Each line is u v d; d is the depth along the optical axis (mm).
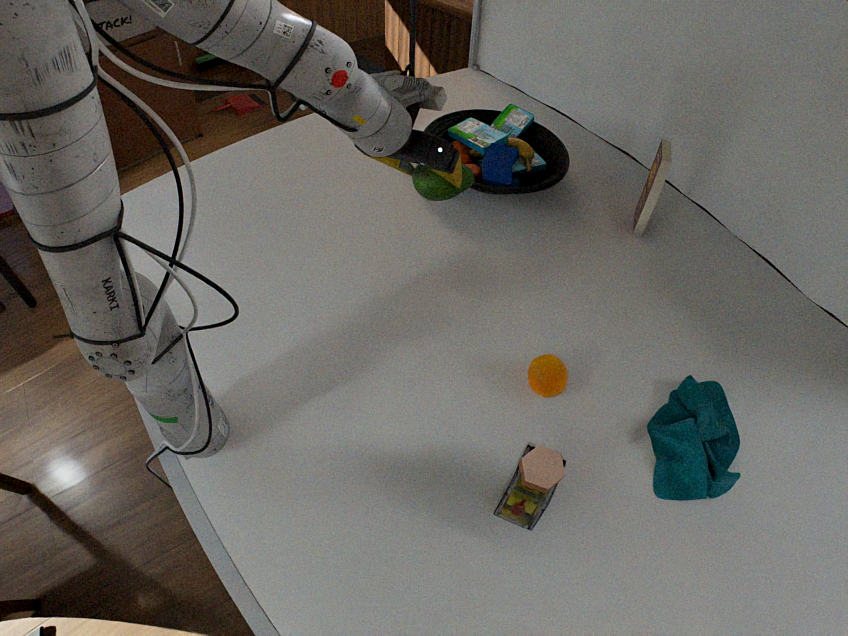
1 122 226
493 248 964
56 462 1361
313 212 1020
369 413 730
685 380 737
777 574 543
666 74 994
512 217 1027
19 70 212
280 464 670
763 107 825
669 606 525
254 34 333
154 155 2548
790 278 945
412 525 621
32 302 1779
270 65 368
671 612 519
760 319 866
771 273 960
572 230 1009
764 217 944
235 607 1140
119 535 1233
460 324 842
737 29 789
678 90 988
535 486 539
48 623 1056
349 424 717
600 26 1071
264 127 2715
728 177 991
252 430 702
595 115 1251
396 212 1025
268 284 889
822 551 563
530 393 758
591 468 674
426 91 554
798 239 891
